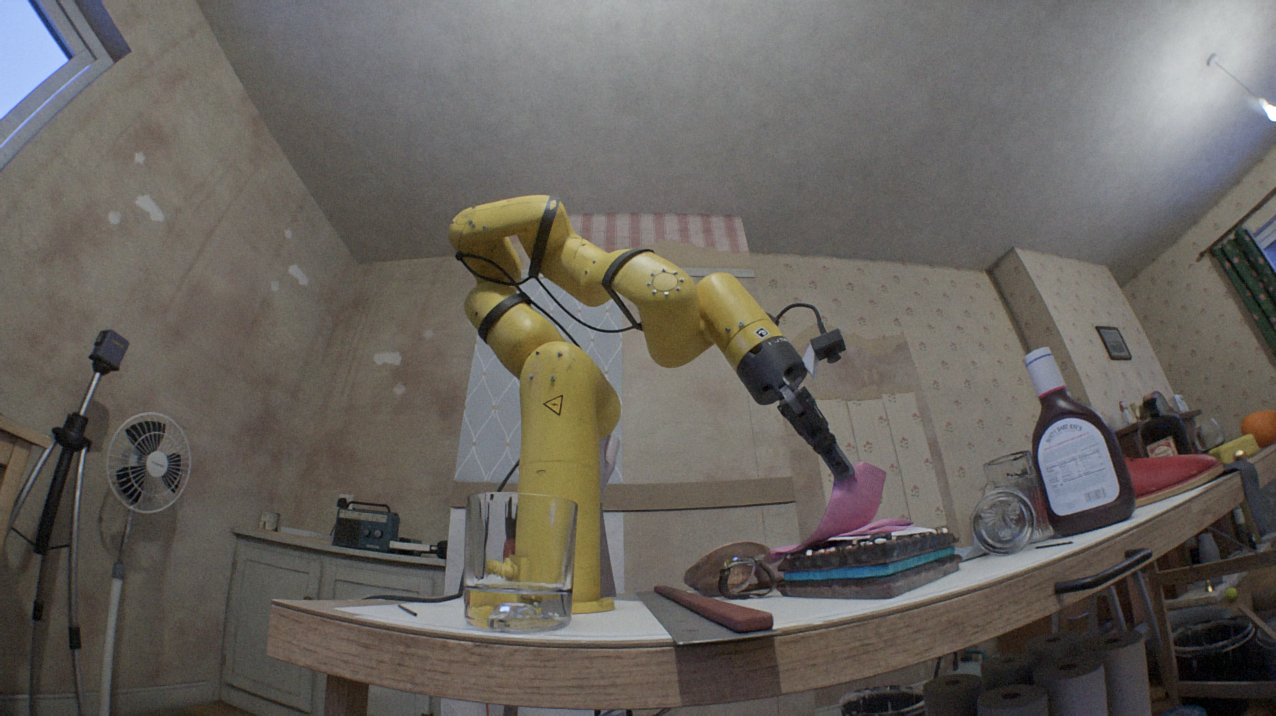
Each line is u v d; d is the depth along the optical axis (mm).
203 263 1192
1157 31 852
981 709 342
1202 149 1261
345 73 1319
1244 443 343
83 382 677
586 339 1835
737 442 1636
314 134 1539
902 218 2230
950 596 221
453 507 1463
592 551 408
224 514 1265
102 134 630
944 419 2031
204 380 1223
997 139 1646
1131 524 247
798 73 1496
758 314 487
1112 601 777
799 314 2317
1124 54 1024
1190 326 1949
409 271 2381
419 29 1232
